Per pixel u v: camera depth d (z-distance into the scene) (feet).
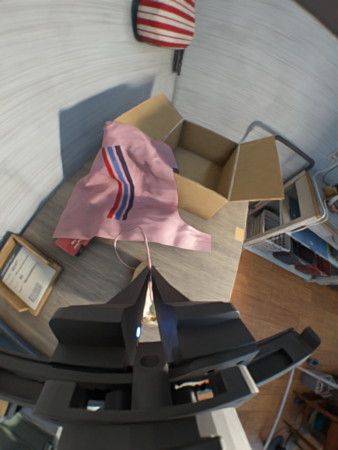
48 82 0.559
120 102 1.280
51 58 0.473
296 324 3.542
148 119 0.899
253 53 1.244
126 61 0.967
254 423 2.083
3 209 0.684
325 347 3.243
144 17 0.608
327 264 3.519
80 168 1.200
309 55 0.913
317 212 1.741
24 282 0.707
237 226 1.230
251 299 3.718
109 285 0.865
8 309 0.636
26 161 0.721
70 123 0.902
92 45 0.613
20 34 0.262
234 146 1.212
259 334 3.302
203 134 1.246
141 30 0.717
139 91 1.439
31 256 0.784
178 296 0.228
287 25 0.757
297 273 4.030
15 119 0.518
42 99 0.595
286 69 1.217
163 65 1.487
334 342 3.346
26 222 0.916
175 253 1.033
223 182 1.147
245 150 1.060
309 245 2.486
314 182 2.003
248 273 4.045
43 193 0.985
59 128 0.837
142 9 0.557
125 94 1.267
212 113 2.401
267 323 3.466
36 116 0.626
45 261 0.739
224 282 1.003
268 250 3.853
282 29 0.823
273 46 1.050
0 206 0.656
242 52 1.293
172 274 0.968
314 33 0.674
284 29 0.812
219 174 1.452
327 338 3.404
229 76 1.682
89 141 1.213
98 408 0.293
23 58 0.354
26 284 0.706
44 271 0.770
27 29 0.268
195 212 1.150
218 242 1.131
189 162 1.444
